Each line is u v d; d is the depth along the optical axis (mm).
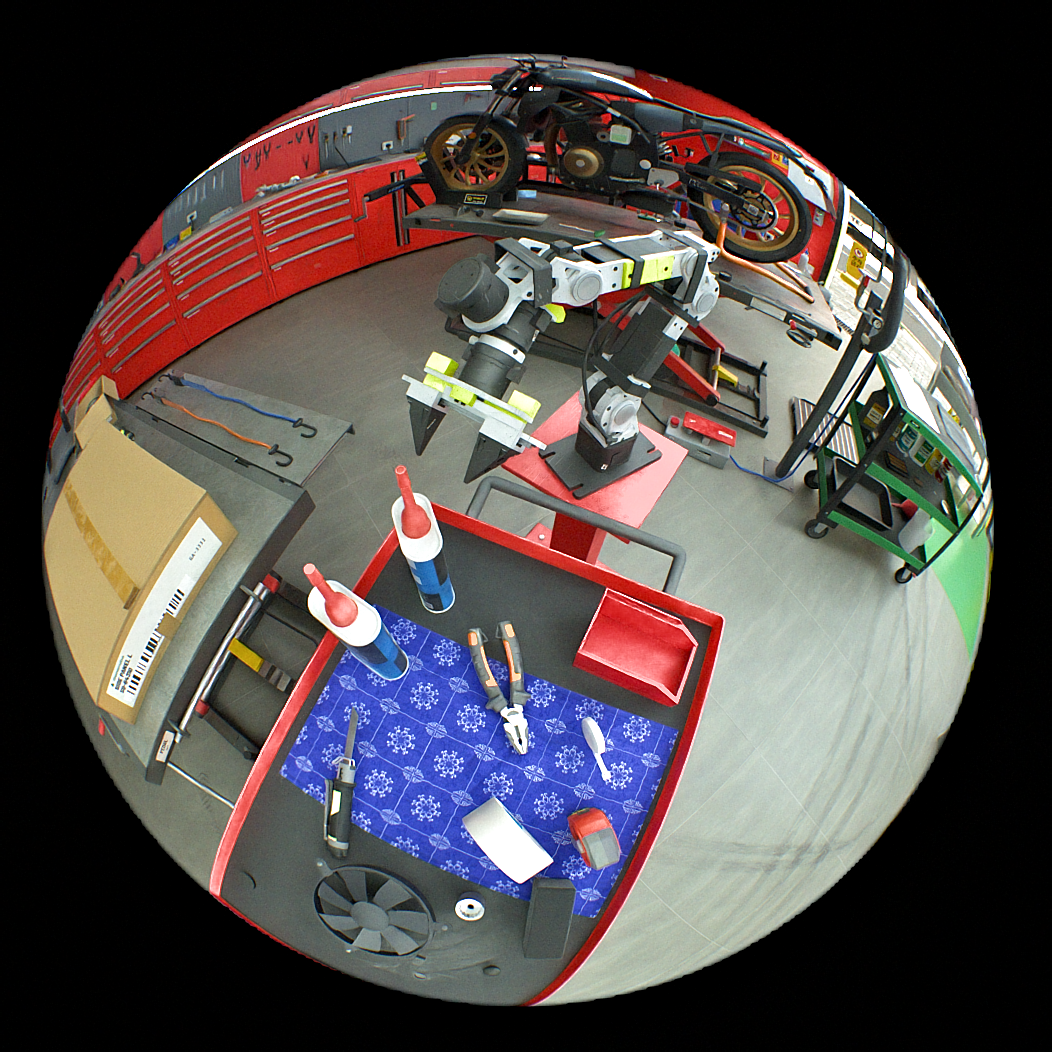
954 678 1237
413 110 2164
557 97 1076
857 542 1716
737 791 1161
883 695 1292
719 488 1842
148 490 674
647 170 1326
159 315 1983
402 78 1552
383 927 346
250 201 2016
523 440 480
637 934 879
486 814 426
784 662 1411
